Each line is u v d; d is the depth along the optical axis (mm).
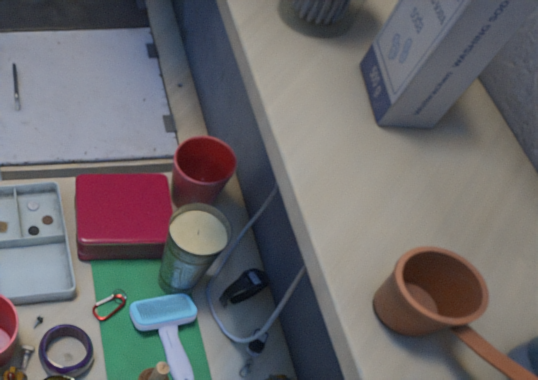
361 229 345
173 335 740
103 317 768
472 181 366
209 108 1031
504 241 343
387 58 379
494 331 313
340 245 339
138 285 802
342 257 335
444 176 368
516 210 355
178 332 767
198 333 767
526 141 380
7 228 843
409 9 356
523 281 330
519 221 351
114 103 1078
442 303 309
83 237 772
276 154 382
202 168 871
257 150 829
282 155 374
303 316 719
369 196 358
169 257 707
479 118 395
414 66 347
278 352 761
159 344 758
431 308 312
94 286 800
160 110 1072
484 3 298
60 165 1018
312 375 706
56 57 1136
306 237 348
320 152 375
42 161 1006
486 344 278
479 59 332
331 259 334
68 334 758
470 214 353
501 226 349
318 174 366
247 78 423
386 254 337
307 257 348
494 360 271
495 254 339
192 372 719
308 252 346
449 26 315
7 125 1043
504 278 330
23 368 740
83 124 1049
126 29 1184
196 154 849
